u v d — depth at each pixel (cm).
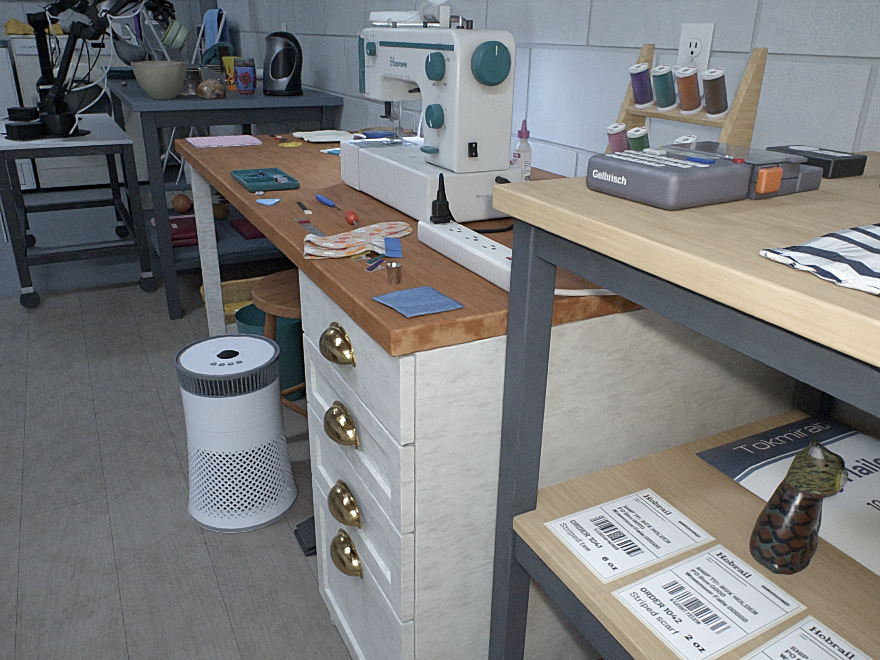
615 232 55.6
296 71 263.6
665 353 95.4
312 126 309.1
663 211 61.0
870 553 76.0
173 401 213.8
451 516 88.0
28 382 223.6
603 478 90.3
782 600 71.1
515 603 88.7
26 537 156.3
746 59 111.4
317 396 111.0
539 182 71.8
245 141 192.2
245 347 158.8
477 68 104.1
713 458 93.3
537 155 165.0
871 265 45.1
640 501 85.8
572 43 147.5
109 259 341.7
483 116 109.5
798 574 74.7
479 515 90.2
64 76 277.0
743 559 76.7
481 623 98.0
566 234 61.3
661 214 59.9
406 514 84.9
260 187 135.1
